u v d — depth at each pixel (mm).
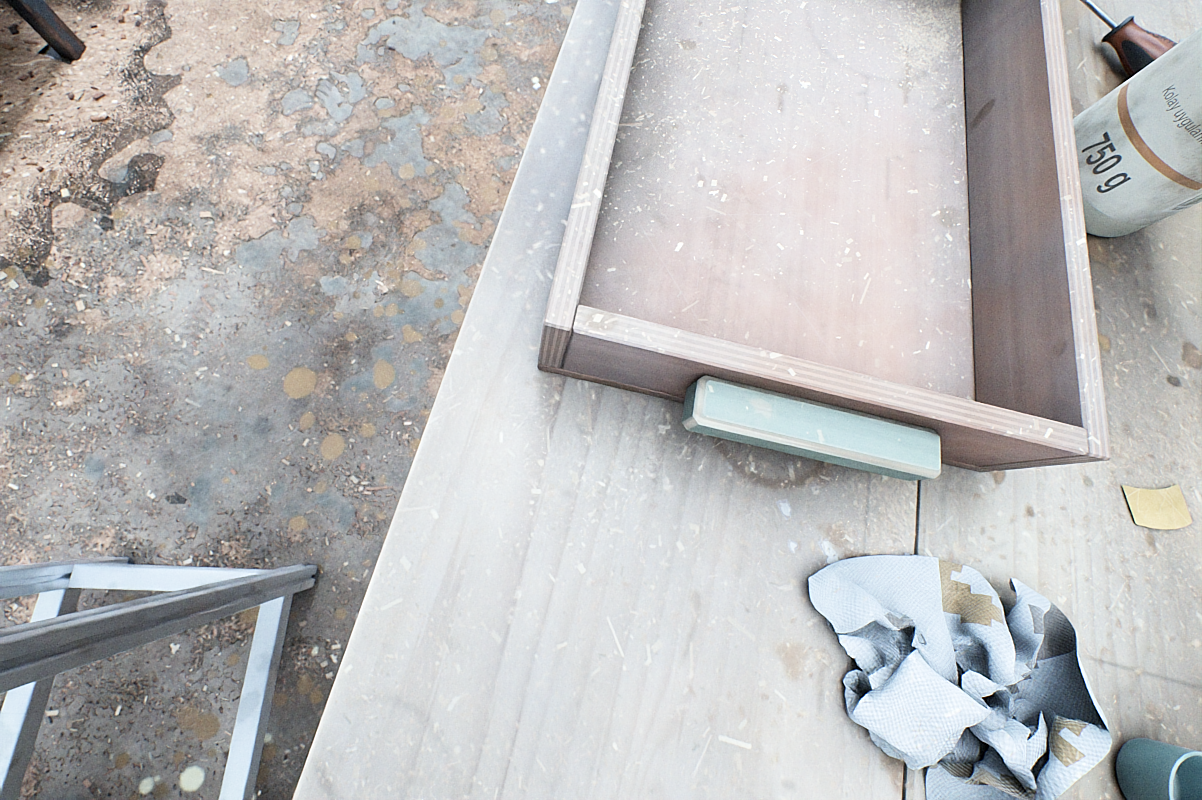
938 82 320
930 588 233
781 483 243
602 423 239
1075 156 246
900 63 320
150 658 887
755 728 212
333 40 1291
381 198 1189
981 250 278
